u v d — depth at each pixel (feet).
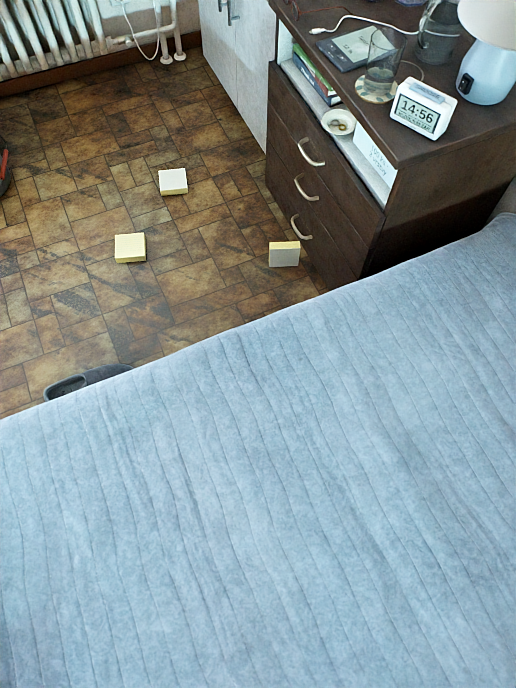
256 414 3.113
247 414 3.112
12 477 2.920
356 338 3.362
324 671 2.503
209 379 3.212
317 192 4.577
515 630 2.607
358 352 3.316
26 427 3.046
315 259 5.262
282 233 5.885
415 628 2.597
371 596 2.660
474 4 2.928
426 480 2.920
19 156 6.377
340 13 3.895
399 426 3.080
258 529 2.797
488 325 3.422
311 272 5.643
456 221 4.286
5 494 2.877
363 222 3.968
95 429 3.029
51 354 5.142
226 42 5.925
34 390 4.963
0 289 5.483
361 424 3.067
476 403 3.167
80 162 6.345
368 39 3.705
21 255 5.690
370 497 2.891
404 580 2.705
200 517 2.820
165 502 2.853
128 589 2.663
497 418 3.125
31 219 5.924
